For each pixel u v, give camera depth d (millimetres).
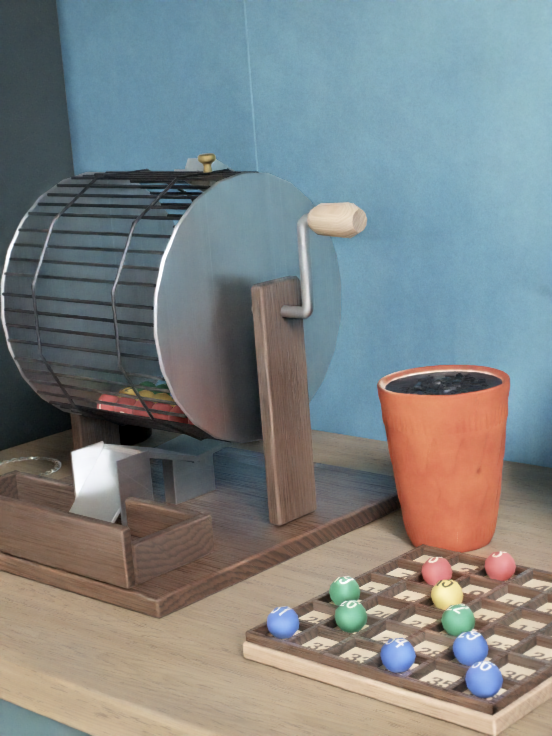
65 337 1032
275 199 955
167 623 843
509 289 1091
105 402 968
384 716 706
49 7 1347
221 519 977
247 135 1239
